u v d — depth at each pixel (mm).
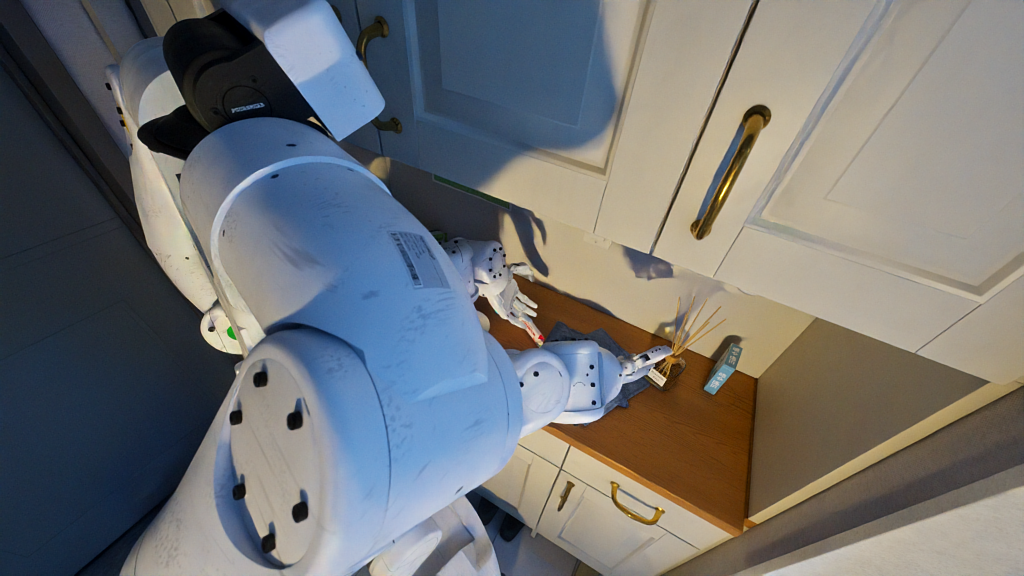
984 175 264
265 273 153
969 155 262
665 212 392
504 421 178
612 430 771
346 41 225
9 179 767
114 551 1238
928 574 418
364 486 117
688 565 880
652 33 307
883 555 435
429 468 140
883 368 503
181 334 1182
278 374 133
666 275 861
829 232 336
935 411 399
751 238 365
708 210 326
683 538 791
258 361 142
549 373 403
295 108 228
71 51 708
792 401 699
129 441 1171
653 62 318
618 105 359
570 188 428
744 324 838
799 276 364
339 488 113
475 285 661
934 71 247
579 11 323
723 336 884
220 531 142
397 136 509
